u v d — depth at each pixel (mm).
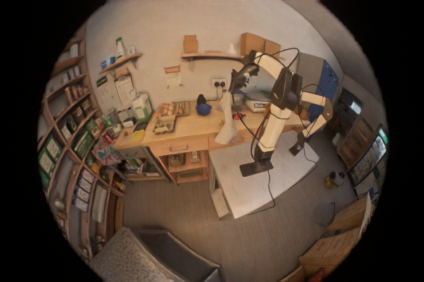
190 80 874
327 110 283
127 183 1164
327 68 429
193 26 476
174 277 141
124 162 1234
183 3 245
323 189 989
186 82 879
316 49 520
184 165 1023
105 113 712
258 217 942
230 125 604
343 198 622
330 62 592
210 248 695
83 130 513
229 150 591
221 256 616
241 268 467
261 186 427
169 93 913
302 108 900
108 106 729
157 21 337
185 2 239
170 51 614
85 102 421
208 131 665
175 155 1001
